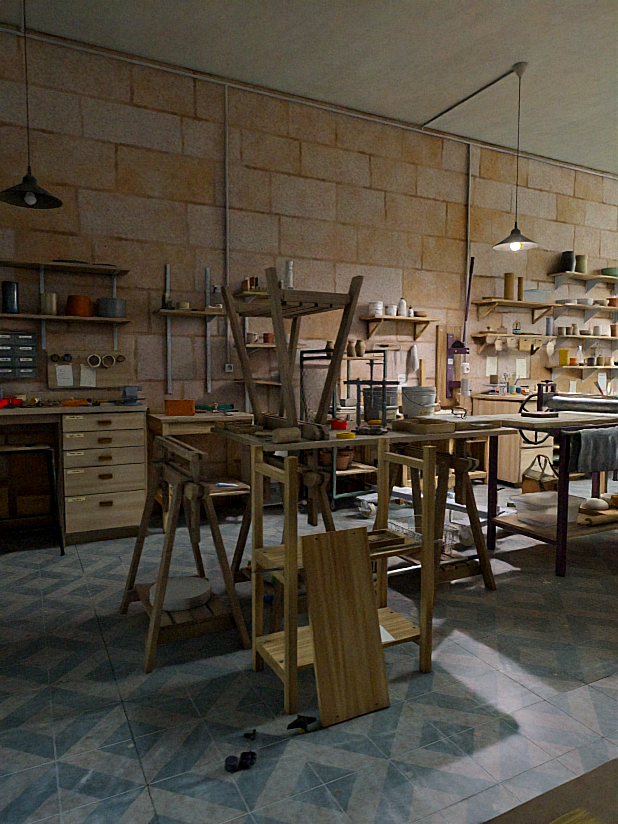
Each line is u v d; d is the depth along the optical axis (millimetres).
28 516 3666
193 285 4470
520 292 5833
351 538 1967
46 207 3365
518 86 4614
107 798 1496
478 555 2938
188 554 3457
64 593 2855
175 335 4431
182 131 4354
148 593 2521
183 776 1577
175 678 2075
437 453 2942
